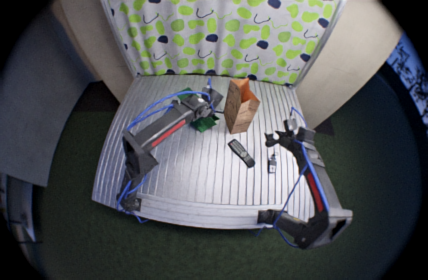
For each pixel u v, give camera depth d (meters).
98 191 0.596
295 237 0.256
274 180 0.680
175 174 0.670
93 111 1.672
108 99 1.765
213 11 0.496
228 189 0.648
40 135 1.006
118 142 0.726
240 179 0.670
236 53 0.767
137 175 0.377
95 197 0.580
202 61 0.852
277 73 0.873
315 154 0.345
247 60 0.815
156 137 0.340
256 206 0.578
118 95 1.320
